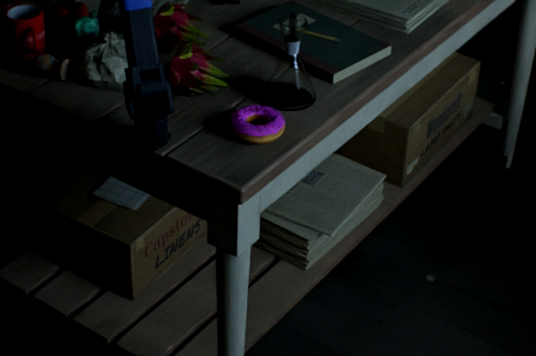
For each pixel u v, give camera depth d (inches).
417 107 116.91
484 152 138.28
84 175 106.65
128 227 100.27
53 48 91.54
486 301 114.91
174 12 90.54
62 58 90.16
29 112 89.30
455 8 100.43
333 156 115.79
